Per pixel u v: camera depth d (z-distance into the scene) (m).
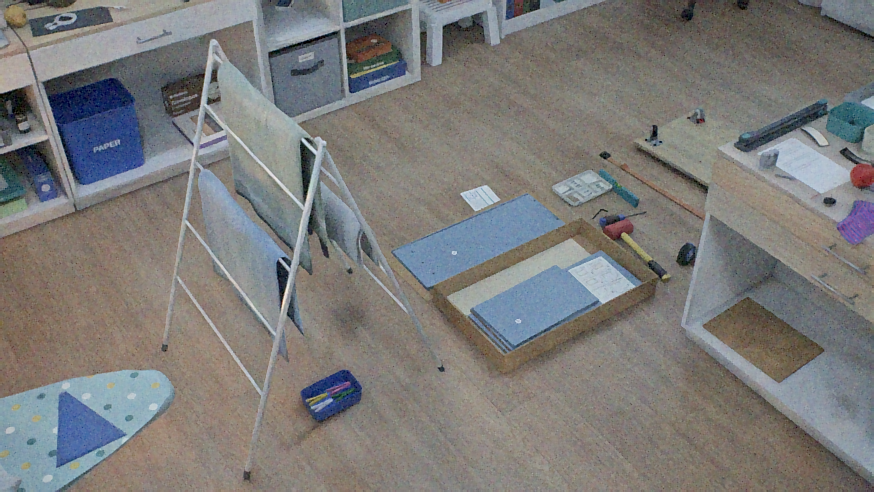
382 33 4.413
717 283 3.001
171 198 3.677
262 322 2.728
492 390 2.919
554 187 3.707
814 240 2.424
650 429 2.800
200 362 3.013
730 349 2.944
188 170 3.815
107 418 1.743
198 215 3.594
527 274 3.318
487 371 2.979
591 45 4.611
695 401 2.882
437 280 3.278
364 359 3.021
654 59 4.503
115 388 1.799
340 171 3.811
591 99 4.227
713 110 4.153
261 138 2.405
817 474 2.675
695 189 3.710
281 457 2.727
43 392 1.792
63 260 3.396
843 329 3.010
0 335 3.109
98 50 3.274
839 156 2.555
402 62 4.282
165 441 2.773
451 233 3.474
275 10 4.039
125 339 3.093
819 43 4.619
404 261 3.355
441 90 4.291
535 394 2.906
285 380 2.953
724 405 2.870
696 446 2.752
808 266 2.474
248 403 2.882
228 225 2.586
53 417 1.745
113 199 3.673
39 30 3.206
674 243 3.457
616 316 3.167
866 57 4.511
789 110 4.151
